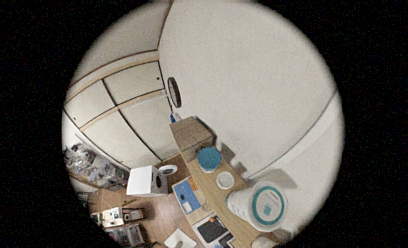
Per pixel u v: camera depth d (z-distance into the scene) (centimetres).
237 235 9.9
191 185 91.2
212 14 6.4
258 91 10.3
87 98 37.5
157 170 131.2
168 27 20.3
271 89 8.4
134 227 58.2
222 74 14.8
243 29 5.8
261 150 14.2
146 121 115.9
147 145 142.8
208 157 21.9
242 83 12.1
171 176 165.3
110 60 35.0
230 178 17.8
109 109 66.5
